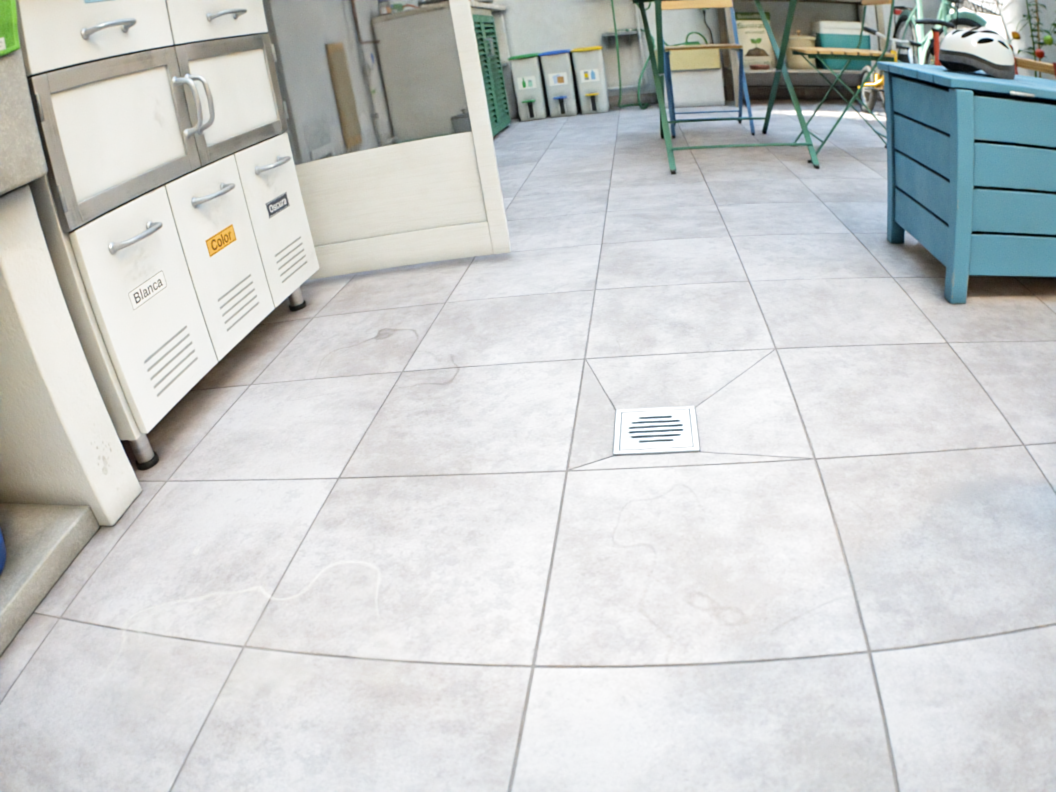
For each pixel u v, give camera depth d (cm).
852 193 200.0
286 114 152.3
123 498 102.6
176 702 67.8
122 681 70.9
